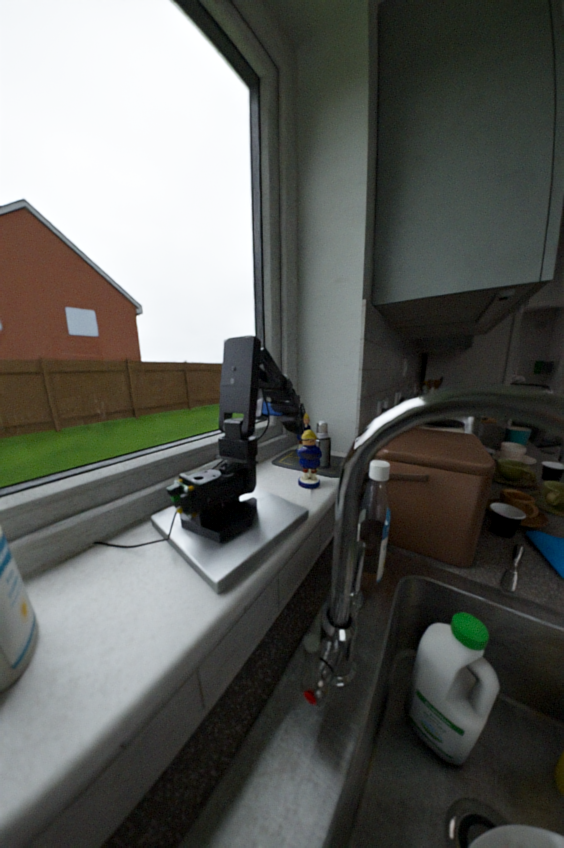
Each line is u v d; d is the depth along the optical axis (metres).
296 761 0.203
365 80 0.434
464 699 0.279
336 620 0.256
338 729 0.224
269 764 0.201
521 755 0.280
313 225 0.564
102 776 0.152
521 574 0.400
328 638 0.256
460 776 0.270
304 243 0.587
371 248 0.553
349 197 0.505
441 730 0.283
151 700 0.155
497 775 0.265
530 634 0.324
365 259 0.524
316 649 0.191
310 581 0.411
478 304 0.567
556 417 0.127
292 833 0.160
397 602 0.395
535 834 0.190
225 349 0.333
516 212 0.402
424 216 0.486
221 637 0.252
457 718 0.266
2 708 0.136
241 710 0.243
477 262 0.452
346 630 0.253
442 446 0.473
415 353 1.603
